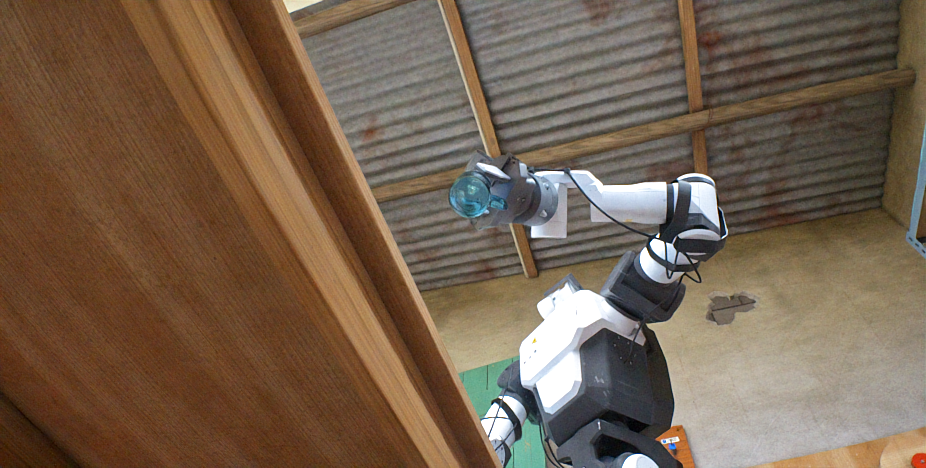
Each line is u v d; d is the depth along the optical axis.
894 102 2.182
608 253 2.827
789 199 2.528
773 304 2.221
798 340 2.027
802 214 2.588
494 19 2.169
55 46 0.356
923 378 1.698
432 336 0.515
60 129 0.396
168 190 0.427
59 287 0.498
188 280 0.484
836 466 1.549
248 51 0.353
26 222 0.452
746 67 2.187
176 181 0.422
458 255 2.930
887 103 2.202
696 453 1.779
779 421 1.773
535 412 1.264
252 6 0.342
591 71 2.265
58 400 0.613
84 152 0.408
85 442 0.666
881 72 2.042
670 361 2.146
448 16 2.122
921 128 2.030
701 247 0.847
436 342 0.522
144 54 0.361
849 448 1.580
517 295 2.801
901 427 1.590
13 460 0.604
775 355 2.006
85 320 0.523
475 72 2.251
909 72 1.985
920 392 1.661
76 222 0.450
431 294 3.047
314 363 0.542
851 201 2.501
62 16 0.343
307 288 0.379
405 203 2.740
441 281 3.056
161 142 0.402
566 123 2.408
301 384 0.563
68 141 0.402
